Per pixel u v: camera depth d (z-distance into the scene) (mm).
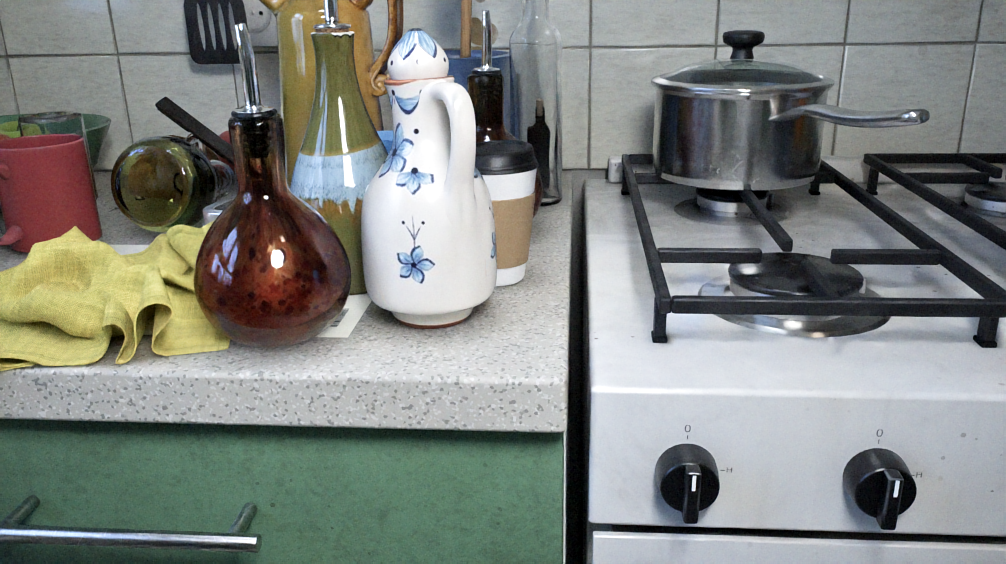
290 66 768
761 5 974
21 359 525
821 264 634
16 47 1064
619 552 534
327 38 605
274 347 552
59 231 764
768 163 785
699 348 554
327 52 609
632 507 529
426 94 526
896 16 966
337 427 524
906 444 498
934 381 502
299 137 784
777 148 781
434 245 535
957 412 489
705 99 780
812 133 796
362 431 547
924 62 981
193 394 522
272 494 570
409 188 532
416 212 531
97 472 576
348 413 518
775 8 974
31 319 559
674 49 999
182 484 573
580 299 1126
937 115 1000
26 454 576
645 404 503
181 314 592
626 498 527
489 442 542
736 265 640
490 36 739
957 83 986
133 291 563
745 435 505
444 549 574
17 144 791
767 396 495
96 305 552
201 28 1037
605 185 1011
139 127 1087
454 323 579
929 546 515
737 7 977
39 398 533
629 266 718
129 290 563
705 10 981
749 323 587
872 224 828
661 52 1002
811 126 791
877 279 675
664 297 530
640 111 1027
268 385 516
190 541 536
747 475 514
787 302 522
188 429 558
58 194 755
